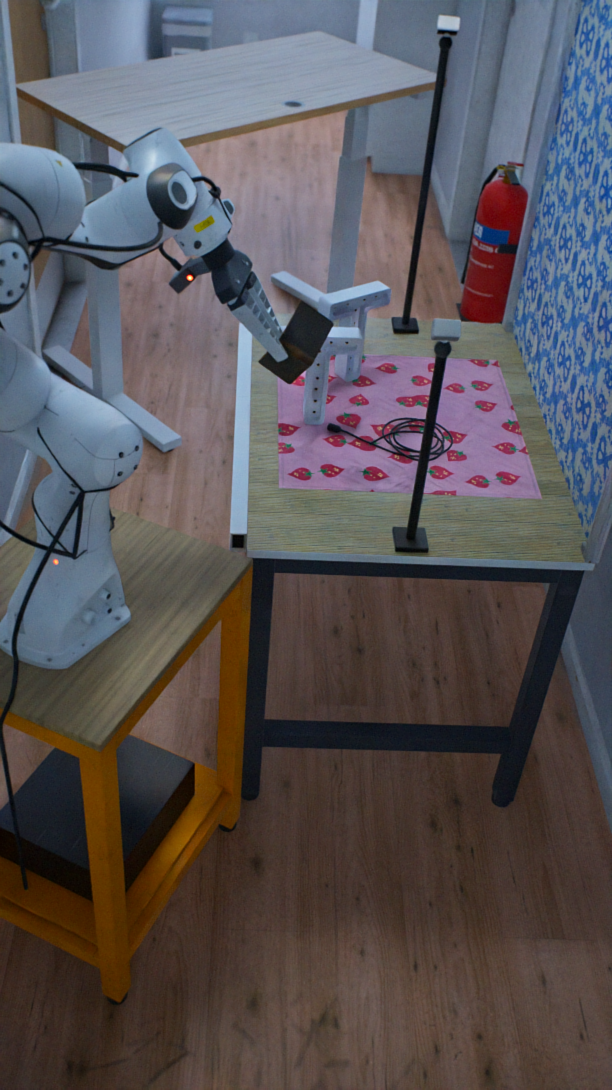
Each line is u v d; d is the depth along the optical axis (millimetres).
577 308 2086
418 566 1939
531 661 2127
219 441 3428
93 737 1525
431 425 1773
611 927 2179
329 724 2255
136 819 2006
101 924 1826
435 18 4858
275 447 2146
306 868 2241
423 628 2821
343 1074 1920
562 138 2230
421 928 2151
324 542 1926
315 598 2885
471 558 1917
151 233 1562
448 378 2394
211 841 2278
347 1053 1949
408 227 4816
